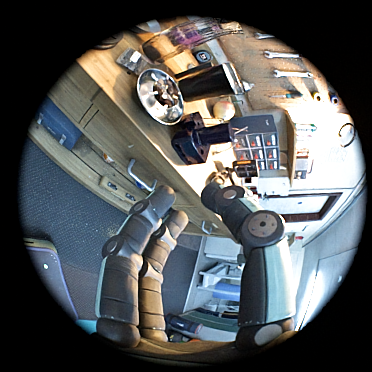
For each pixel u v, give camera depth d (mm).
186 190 354
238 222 87
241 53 347
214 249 2358
